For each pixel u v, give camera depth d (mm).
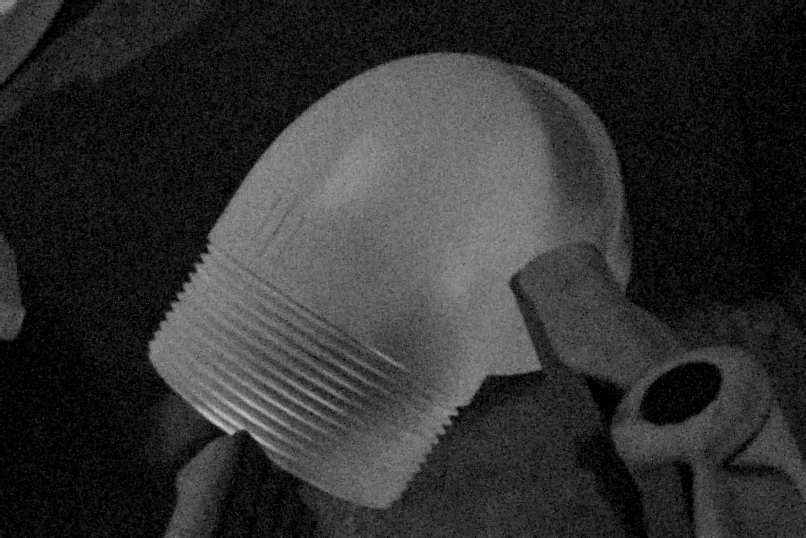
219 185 281
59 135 306
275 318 157
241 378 156
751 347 224
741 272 229
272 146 176
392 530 239
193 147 288
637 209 242
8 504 275
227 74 291
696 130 242
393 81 173
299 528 137
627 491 92
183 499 130
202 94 292
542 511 229
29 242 298
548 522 228
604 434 89
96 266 287
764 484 75
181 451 262
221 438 139
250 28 293
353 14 283
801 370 219
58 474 272
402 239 156
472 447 238
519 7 267
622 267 221
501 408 239
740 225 232
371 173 159
